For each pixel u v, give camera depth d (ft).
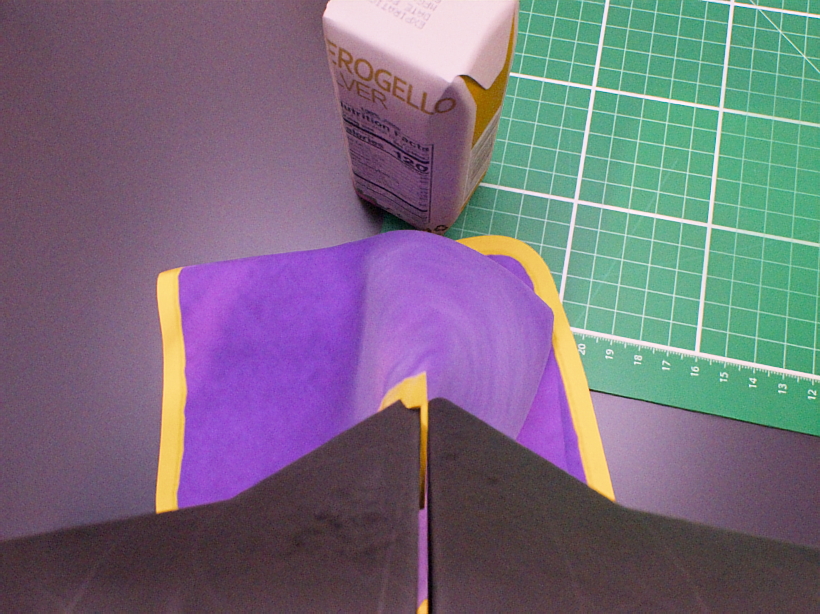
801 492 0.782
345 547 0.174
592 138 0.899
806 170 0.883
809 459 0.792
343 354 0.786
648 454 0.796
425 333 0.412
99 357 0.835
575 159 0.891
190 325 0.821
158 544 0.175
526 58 0.933
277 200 0.888
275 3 0.971
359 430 0.279
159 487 0.787
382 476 0.226
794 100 0.910
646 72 0.925
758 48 0.933
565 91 0.919
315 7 0.968
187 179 0.898
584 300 0.839
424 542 0.549
